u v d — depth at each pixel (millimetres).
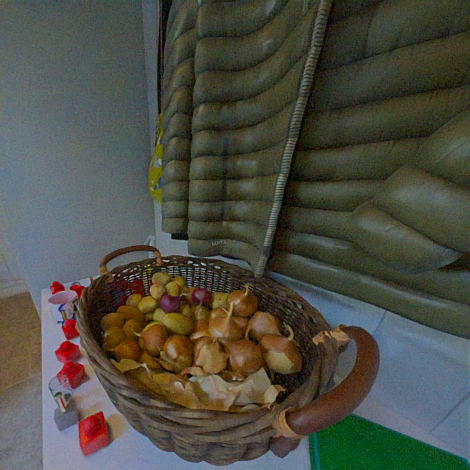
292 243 398
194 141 449
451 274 255
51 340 615
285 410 194
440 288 265
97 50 736
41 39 653
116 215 993
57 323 684
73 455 351
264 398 298
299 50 281
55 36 667
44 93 701
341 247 341
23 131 707
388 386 403
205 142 432
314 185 341
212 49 371
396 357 381
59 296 727
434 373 344
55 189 818
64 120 756
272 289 472
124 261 1109
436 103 237
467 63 217
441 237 205
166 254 1098
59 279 954
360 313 413
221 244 540
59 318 670
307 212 362
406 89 247
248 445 228
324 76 294
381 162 279
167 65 491
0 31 603
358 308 413
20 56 641
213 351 331
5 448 753
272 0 324
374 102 267
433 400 353
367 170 291
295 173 358
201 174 460
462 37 215
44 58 671
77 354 543
